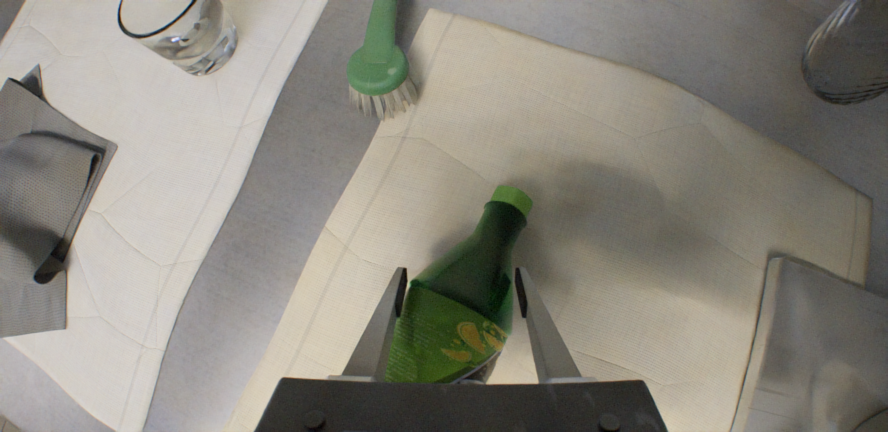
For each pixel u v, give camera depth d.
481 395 0.109
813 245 0.246
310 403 0.107
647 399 0.104
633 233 0.254
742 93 0.272
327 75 0.286
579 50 0.283
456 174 0.266
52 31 0.316
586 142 0.268
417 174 0.267
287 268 0.259
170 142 0.281
